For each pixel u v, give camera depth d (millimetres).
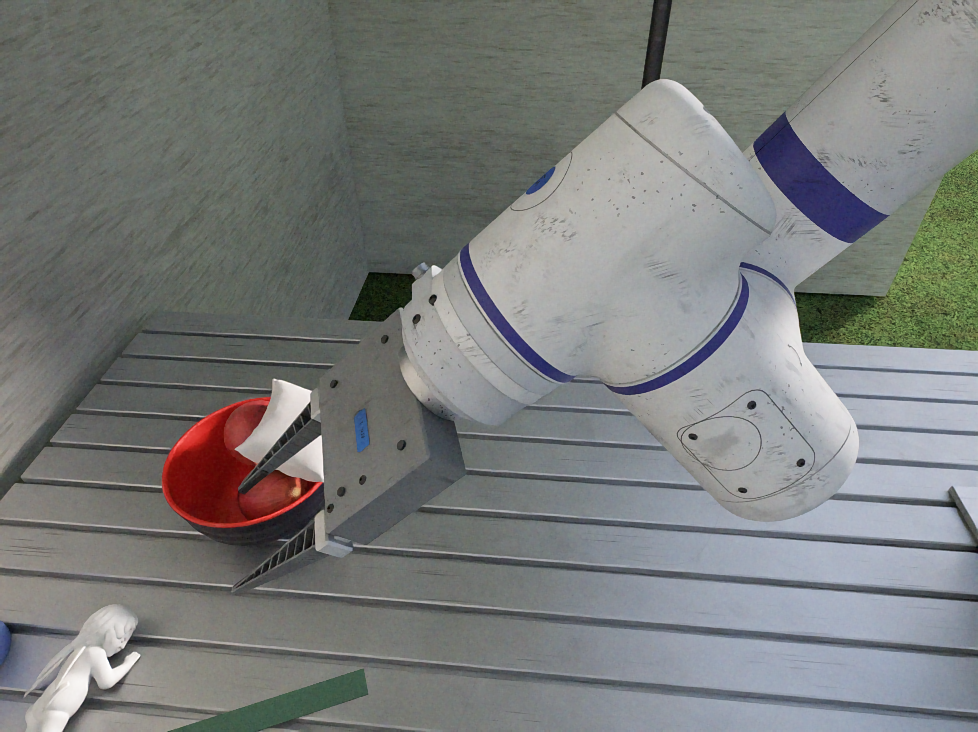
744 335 333
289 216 1622
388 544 680
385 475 365
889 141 367
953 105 347
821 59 1773
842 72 382
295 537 415
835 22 1711
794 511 376
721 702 556
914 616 613
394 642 599
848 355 908
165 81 1072
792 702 567
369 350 436
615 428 805
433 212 2203
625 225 298
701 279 318
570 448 780
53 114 835
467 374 343
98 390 869
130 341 1019
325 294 1926
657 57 660
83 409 842
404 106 1974
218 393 861
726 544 676
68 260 876
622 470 753
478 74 1890
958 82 341
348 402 425
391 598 633
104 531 708
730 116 1896
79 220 893
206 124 1207
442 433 374
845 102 376
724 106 1879
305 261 1749
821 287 2242
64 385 882
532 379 344
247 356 920
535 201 325
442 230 2245
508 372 339
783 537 694
